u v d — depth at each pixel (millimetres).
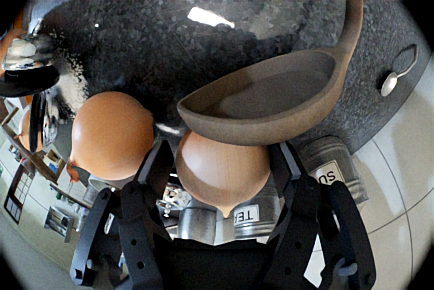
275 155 79
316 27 54
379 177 98
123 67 86
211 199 82
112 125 68
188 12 59
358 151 147
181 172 86
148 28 65
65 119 123
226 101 84
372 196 101
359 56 55
